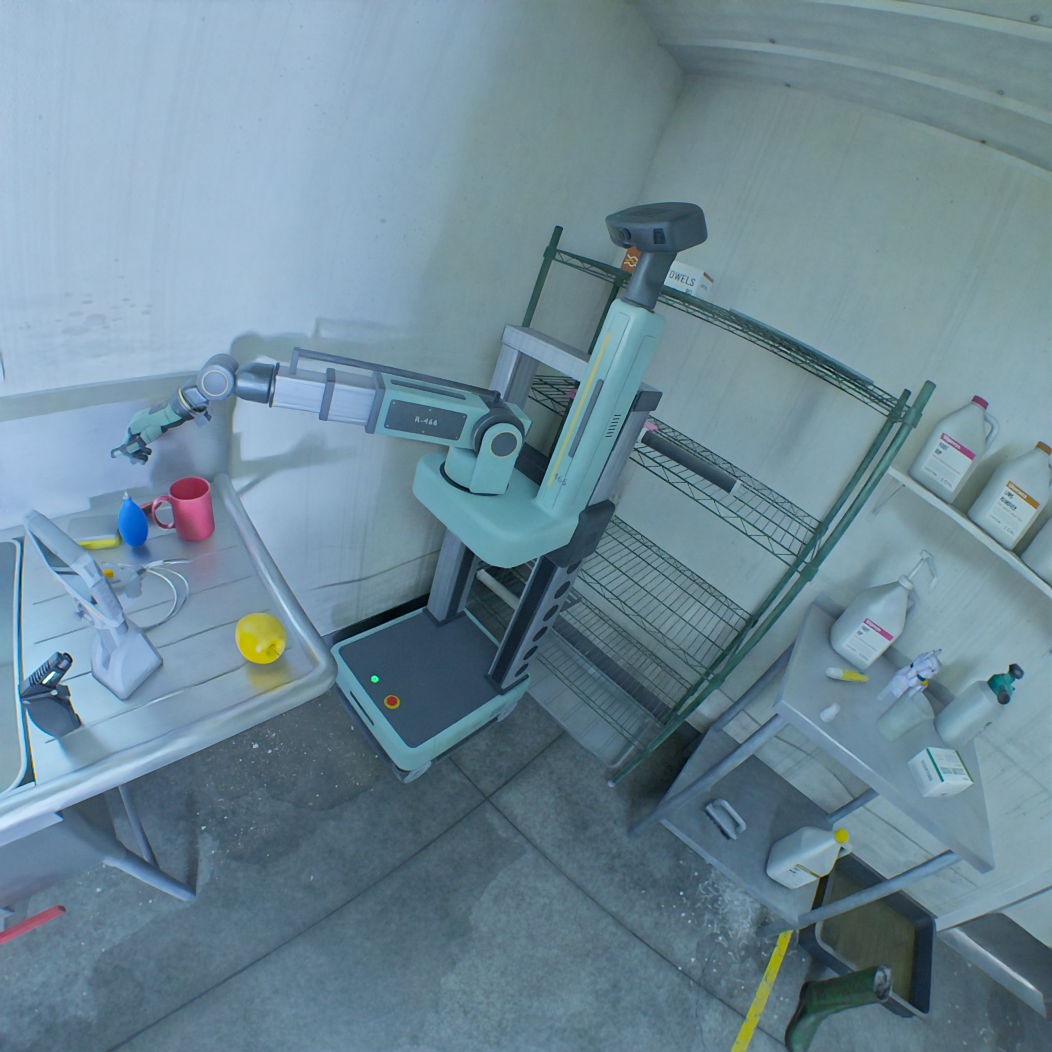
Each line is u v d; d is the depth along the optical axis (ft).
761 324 2.890
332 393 2.291
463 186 2.934
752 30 2.221
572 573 3.890
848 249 3.167
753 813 4.117
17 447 1.519
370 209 2.569
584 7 2.273
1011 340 2.400
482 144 2.766
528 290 4.189
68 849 1.120
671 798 3.844
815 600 4.158
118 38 0.894
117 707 1.334
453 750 4.340
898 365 3.188
